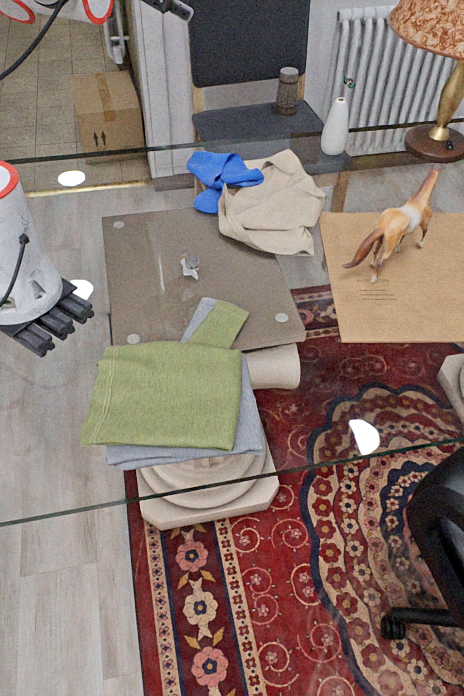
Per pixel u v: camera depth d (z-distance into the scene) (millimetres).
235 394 804
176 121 2286
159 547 1441
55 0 770
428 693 1237
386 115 2406
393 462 1615
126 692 1234
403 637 1279
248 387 827
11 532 1467
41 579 1390
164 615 1334
